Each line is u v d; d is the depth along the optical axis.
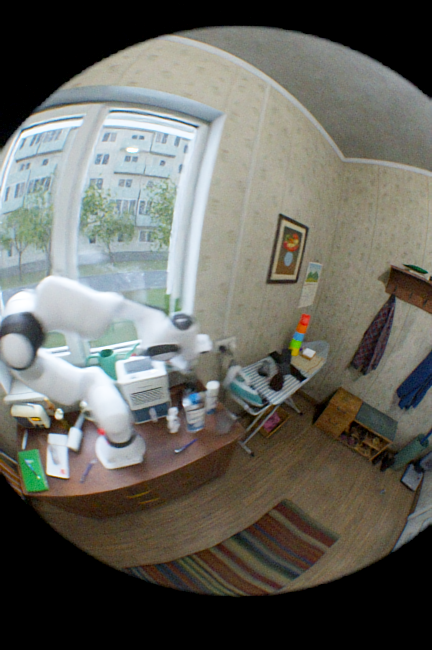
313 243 1.343
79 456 0.353
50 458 0.242
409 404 0.954
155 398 0.642
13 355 0.112
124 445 0.429
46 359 0.227
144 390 0.595
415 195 0.799
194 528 0.545
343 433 1.427
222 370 1.192
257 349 1.374
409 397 0.963
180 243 0.800
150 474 0.432
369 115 0.427
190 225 0.773
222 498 0.846
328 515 0.623
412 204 0.858
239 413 1.672
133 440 0.471
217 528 0.576
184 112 0.455
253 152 0.671
